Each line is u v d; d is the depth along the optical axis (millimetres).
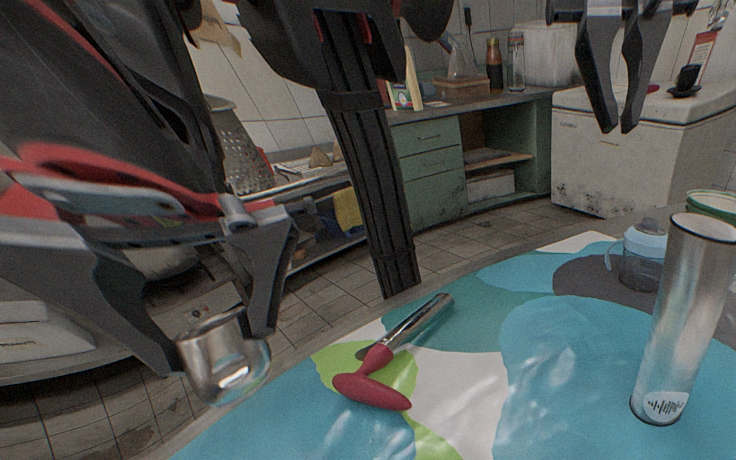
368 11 400
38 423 1536
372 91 442
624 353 458
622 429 399
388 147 495
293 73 406
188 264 1539
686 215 232
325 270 2145
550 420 406
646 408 385
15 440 1476
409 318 479
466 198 2243
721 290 252
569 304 511
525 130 2146
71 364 1452
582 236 635
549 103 2021
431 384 437
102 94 173
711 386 430
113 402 1615
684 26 1813
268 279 208
